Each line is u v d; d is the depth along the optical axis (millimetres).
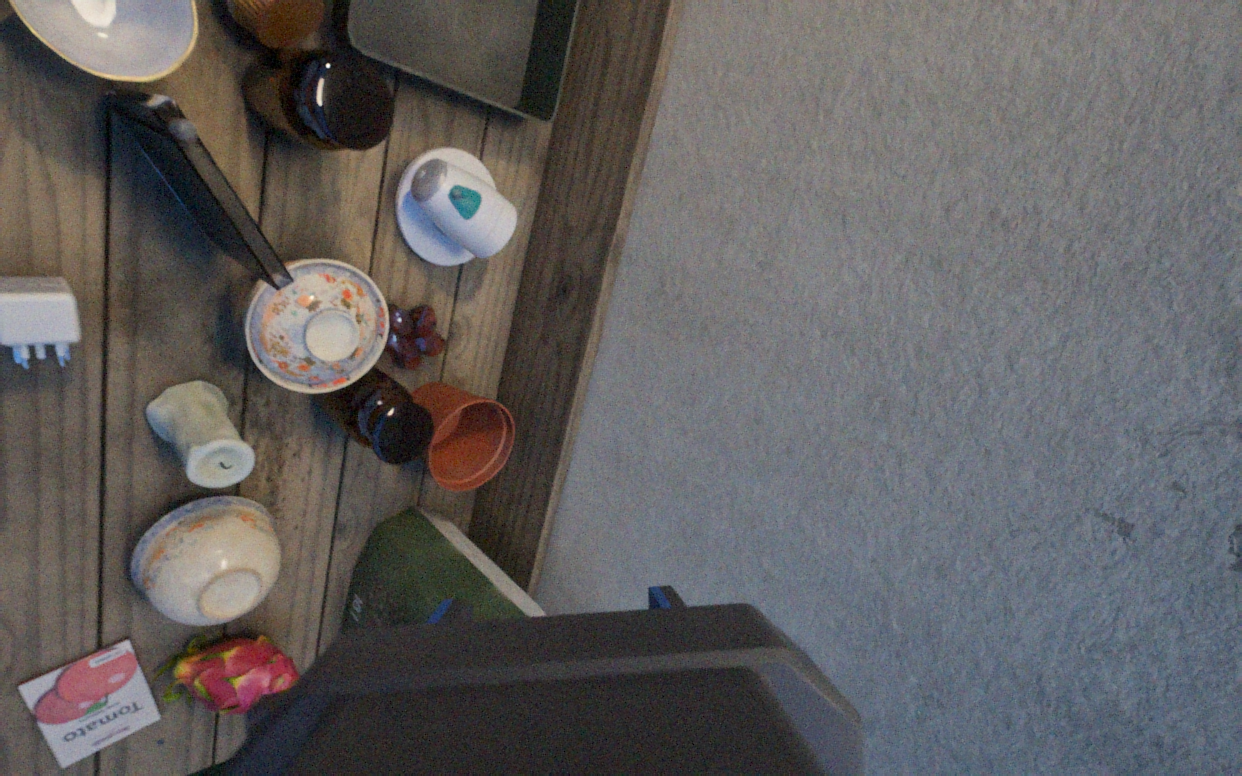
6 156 408
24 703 536
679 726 95
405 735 95
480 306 719
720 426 583
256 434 591
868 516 490
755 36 545
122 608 564
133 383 506
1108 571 387
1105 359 385
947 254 444
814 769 84
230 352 548
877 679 489
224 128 485
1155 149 366
